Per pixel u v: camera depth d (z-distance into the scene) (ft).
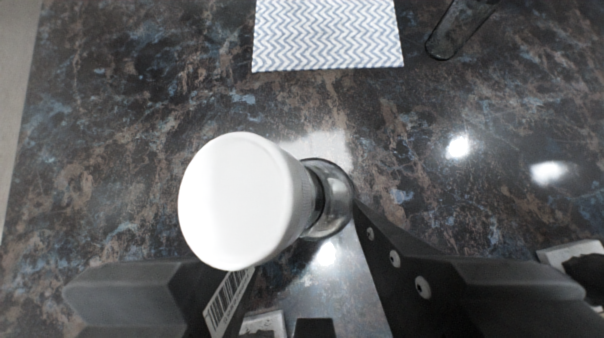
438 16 1.254
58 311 0.889
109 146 1.083
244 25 1.270
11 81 2.252
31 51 2.512
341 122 1.088
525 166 1.006
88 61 1.227
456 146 1.040
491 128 1.060
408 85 1.136
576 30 1.206
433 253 0.225
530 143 1.035
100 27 1.293
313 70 1.174
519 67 1.150
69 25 1.303
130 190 1.020
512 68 1.149
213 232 0.179
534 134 1.047
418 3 1.284
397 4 1.285
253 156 0.178
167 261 0.173
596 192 0.966
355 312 0.864
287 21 1.253
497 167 1.008
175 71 1.194
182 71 1.193
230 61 1.203
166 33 1.268
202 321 0.191
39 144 1.095
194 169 0.198
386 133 1.066
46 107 1.153
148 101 1.147
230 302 0.242
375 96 1.123
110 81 1.187
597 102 1.084
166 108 1.133
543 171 0.997
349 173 1.017
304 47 1.201
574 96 1.096
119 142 1.087
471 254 0.911
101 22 1.303
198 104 1.135
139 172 1.042
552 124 1.058
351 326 0.851
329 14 1.260
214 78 1.176
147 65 1.210
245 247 0.167
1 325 0.880
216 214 0.181
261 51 1.200
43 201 1.015
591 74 1.128
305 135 1.073
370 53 1.180
